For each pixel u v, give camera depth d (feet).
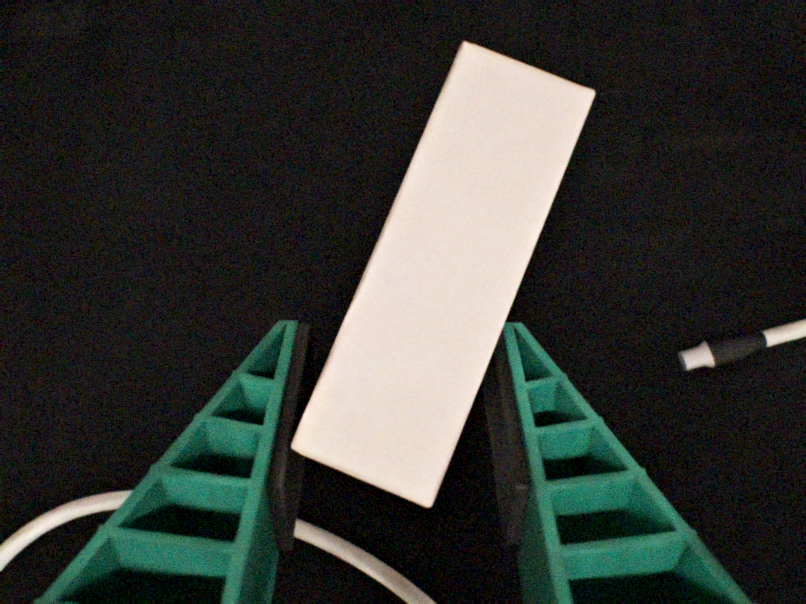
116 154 0.988
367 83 1.007
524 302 0.915
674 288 0.914
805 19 1.013
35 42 1.040
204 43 1.032
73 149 0.992
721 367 0.886
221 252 0.945
